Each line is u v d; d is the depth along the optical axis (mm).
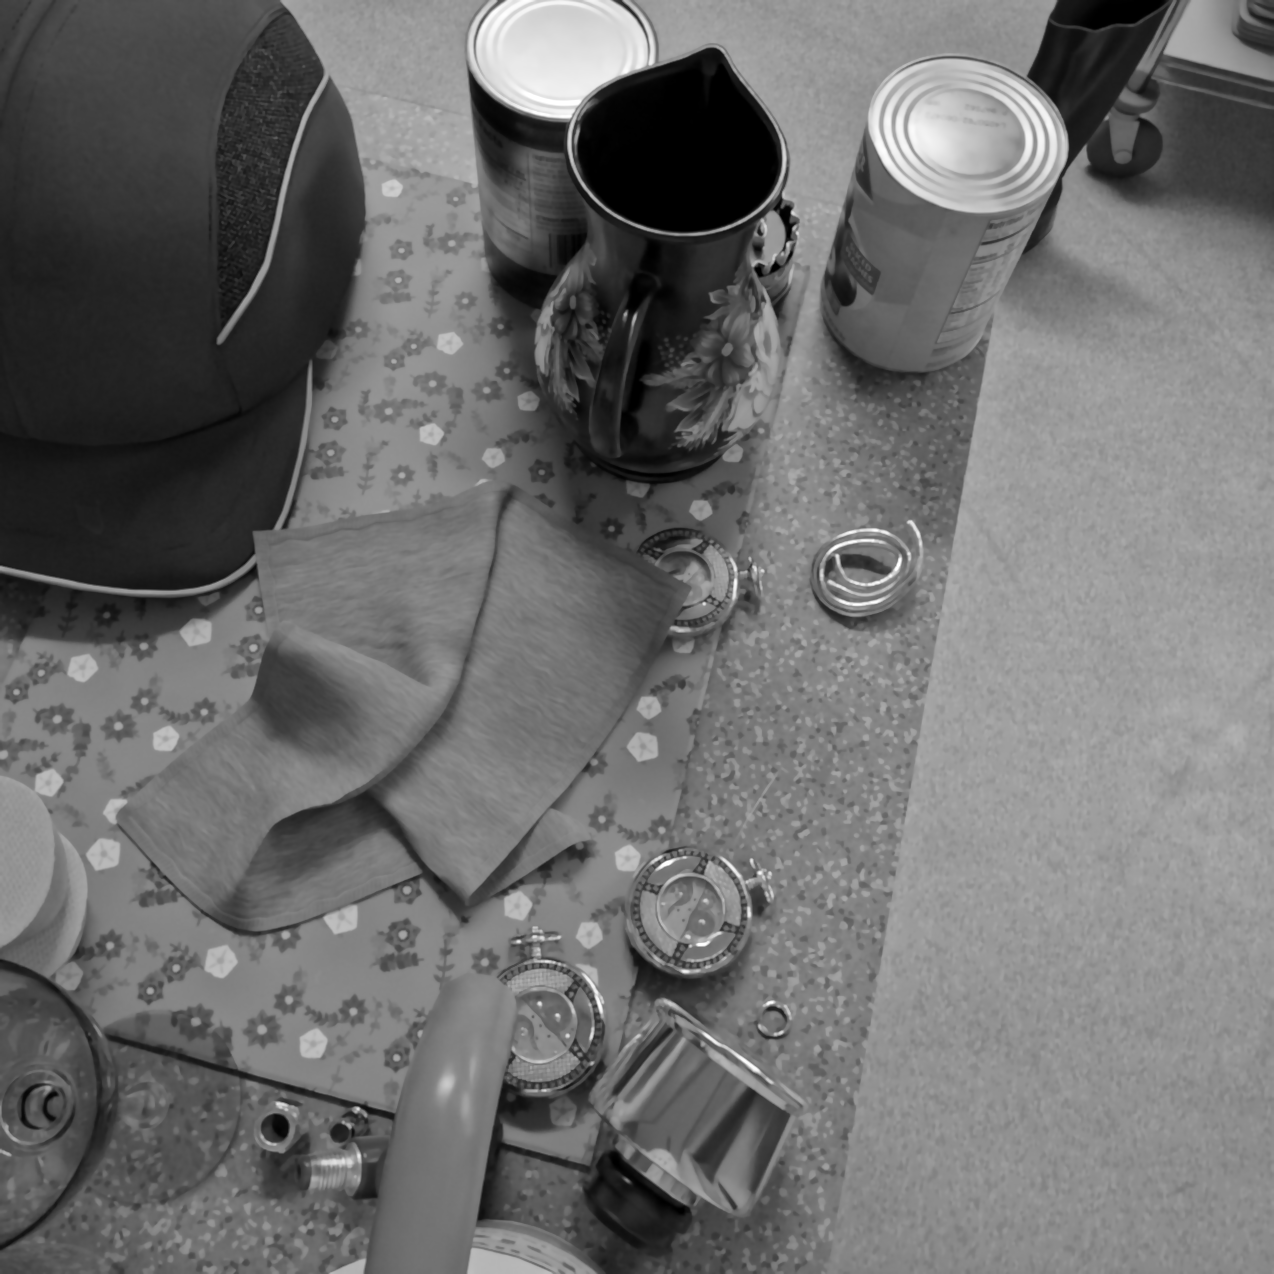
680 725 493
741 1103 387
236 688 489
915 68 494
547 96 465
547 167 480
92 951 450
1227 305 1722
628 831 476
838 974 464
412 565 509
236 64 468
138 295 448
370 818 471
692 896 460
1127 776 1464
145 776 474
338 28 1815
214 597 502
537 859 465
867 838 483
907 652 513
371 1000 449
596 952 459
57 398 463
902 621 518
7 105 422
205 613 499
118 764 475
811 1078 450
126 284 444
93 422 473
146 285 448
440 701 473
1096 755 1472
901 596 512
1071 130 1501
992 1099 1324
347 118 545
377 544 513
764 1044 453
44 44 427
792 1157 440
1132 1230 1284
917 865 1412
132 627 495
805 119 1801
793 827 483
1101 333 1693
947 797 1443
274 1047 441
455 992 176
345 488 523
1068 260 1735
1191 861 1431
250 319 480
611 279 437
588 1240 426
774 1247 429
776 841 481
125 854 463
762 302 481
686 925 458
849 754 495
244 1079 439
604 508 527
